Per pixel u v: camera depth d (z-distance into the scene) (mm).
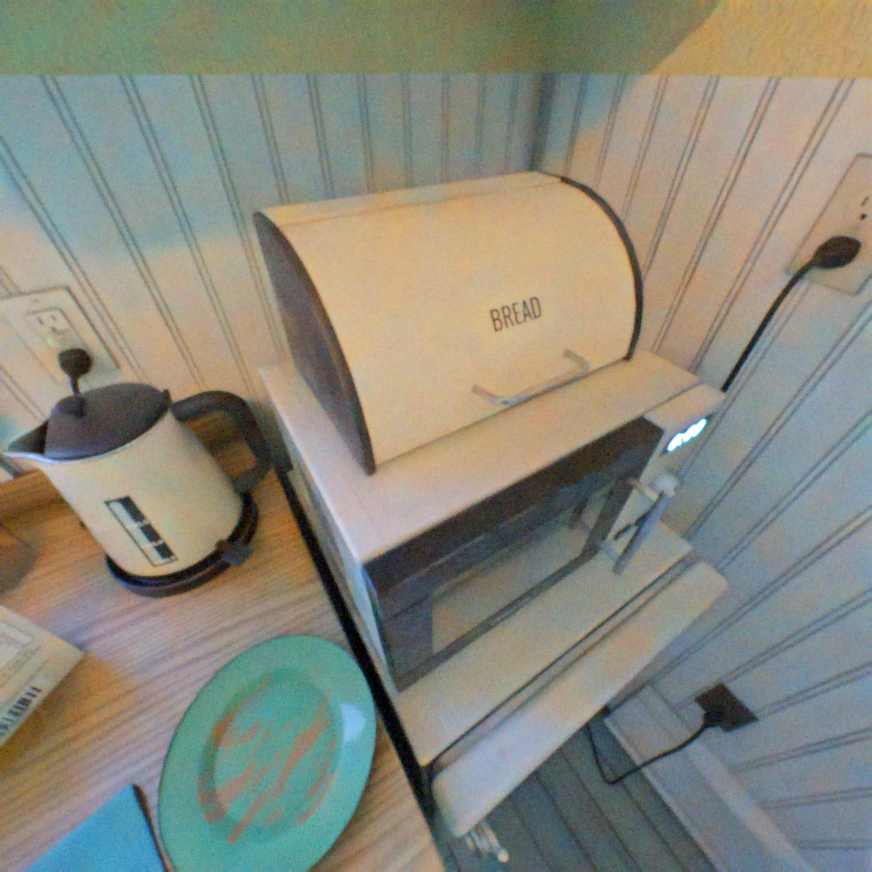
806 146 405
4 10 338
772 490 554
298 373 465
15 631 365
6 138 377
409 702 445
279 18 427
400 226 355
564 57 581
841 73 368
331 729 382
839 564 516
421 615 333
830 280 422
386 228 350
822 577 540
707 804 897
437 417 359
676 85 478
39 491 562
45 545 533
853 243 389
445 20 508
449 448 375
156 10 380
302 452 372
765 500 567
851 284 409
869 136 368
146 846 324
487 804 388
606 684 462
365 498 331
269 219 339
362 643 545
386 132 546
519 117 635
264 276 571
